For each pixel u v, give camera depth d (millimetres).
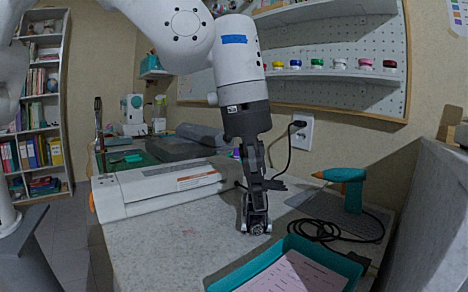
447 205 87
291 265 242
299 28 506
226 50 236
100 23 1615
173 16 158
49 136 1561
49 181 1473
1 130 994
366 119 441
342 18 402
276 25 553
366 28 363
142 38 1774
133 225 311
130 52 2008
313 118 556
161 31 162
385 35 333
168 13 156
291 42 539
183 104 1150
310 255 261
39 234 983
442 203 100
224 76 251
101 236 1205
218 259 260
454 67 235
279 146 672
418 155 331
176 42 171
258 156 250
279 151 676
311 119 559
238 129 269
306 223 360
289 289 201
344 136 496
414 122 345
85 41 1574
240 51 235
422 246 114
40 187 1390
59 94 1359
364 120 446
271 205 429
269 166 719
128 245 259
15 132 1086
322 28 453
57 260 837
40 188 1393
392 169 404
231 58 238
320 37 466
